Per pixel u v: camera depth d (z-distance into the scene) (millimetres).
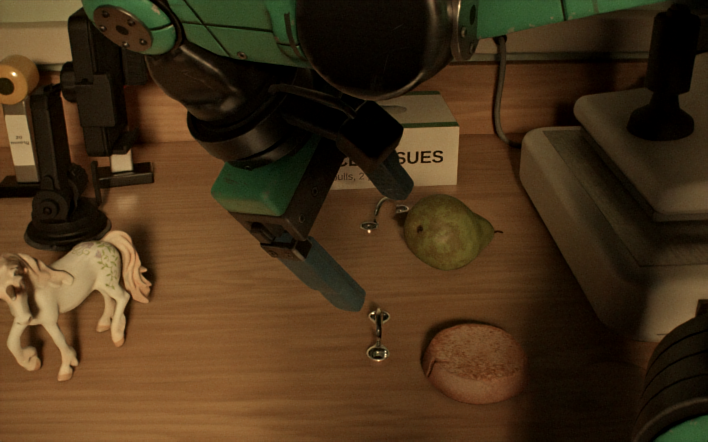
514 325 596
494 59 938
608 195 641
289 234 384
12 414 513
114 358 565
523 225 735
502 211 761
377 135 316
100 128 656
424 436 492
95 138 660
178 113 909
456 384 512
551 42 897
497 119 895
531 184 737
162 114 909
